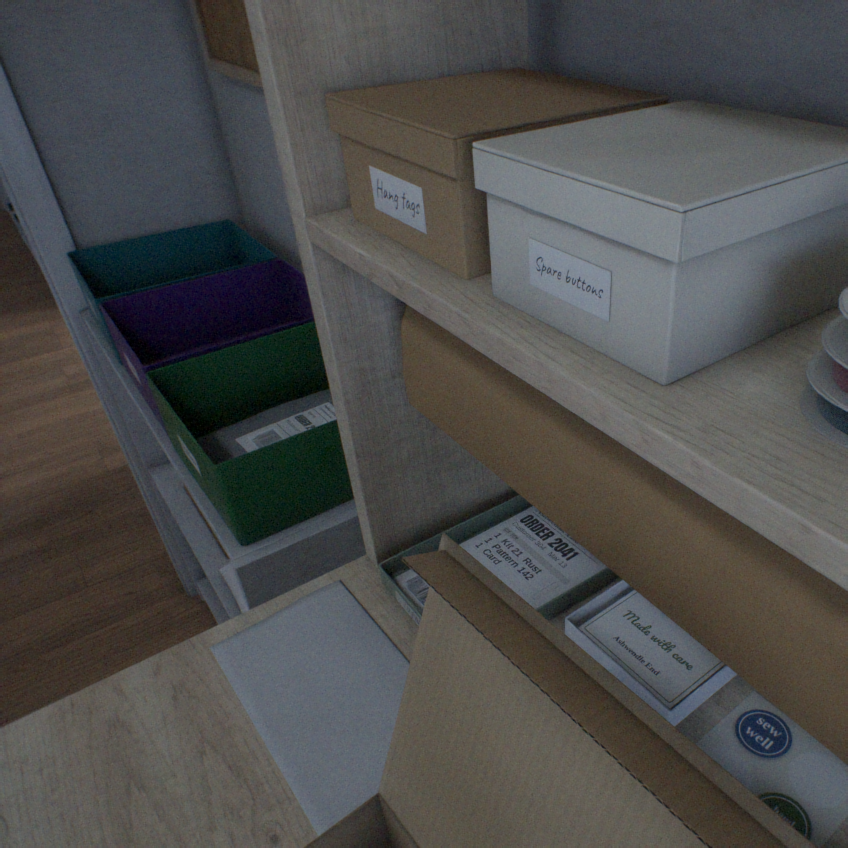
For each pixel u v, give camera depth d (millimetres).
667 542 439
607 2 596
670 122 436
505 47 633
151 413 1196
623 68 609
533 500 557
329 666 723
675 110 464
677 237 314
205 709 689
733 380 369
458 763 469
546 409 506
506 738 433
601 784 381
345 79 565
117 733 670
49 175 1415
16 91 1328
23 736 669
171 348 1343
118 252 1492
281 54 530
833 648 362
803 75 488
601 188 340
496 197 415
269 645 749
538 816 418
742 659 421
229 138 1525
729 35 520
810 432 330
